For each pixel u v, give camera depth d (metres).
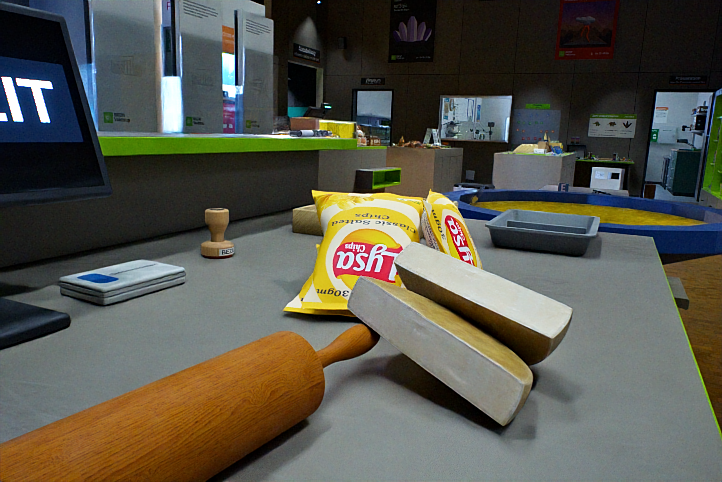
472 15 11.911
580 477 0.278
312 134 1.153
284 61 11.870
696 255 1.449
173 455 0.227
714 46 10.196
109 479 0.205
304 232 0.900
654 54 10.611
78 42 3.820
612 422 0.334
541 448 0.303
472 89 12.156
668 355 0.443
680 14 10.335
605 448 0.306
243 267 0.671
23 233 0.643
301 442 0.300
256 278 0.625
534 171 7.350
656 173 15.132
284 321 0.488
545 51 11.413
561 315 0.358
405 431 0.315
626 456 0.299
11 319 0.435
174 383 0.250
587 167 11.424
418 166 8.752
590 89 11.172
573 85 11.292
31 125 0.448
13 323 0.427
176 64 0.831
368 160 6.166
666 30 10.468
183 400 0.242
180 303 0.527
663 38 10.508
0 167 0.420
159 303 0.525
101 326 0.460
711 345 3.124
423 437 0.310
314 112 5.787
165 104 4.144
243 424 0.259
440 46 12.303
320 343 0.441
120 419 0.221
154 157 0.812
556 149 8.069
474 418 0.333
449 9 12.094
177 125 0.861
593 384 0.385
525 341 0.371
